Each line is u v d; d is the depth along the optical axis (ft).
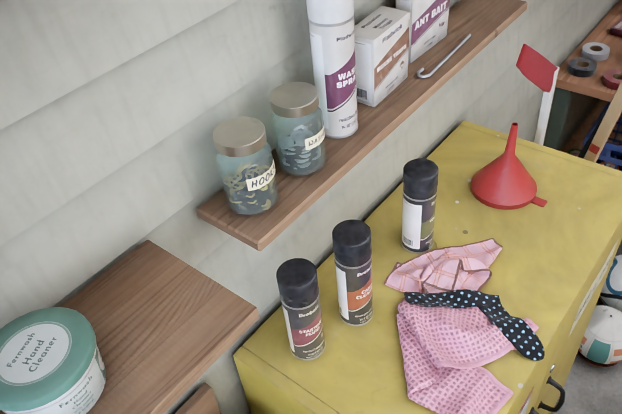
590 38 7.097
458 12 3.936
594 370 6.605
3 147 1.928
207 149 2.667
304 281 2.972
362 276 3.237
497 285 3.678
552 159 4.518
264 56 2.714
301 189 2.750
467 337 3.250
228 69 2.568
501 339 3.326
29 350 1.883
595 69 6.478
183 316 2.218
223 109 2.671
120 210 2.403
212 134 2.664
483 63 4.963
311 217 3.613
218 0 2.367
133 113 2.265
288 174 2.840
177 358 2.085
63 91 1.983
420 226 3.747
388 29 3.011
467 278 3.682
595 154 5.254
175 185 2.586
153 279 2.368
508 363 3.279
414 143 4.450
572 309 3.714
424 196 3.569
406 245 3.924
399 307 3.489
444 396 3.122
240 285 3.342
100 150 2.204
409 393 3.140
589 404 6.322
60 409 1.845
